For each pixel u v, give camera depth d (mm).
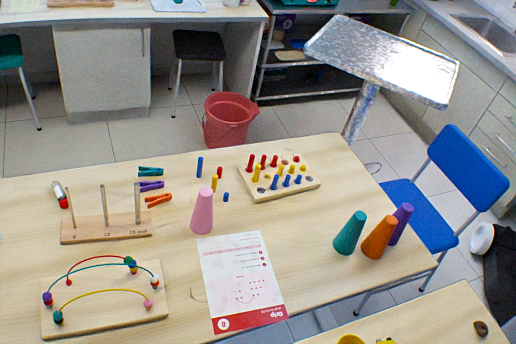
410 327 1125
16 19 1929
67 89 2321
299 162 1580
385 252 1375
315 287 1231
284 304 1172
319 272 1271
